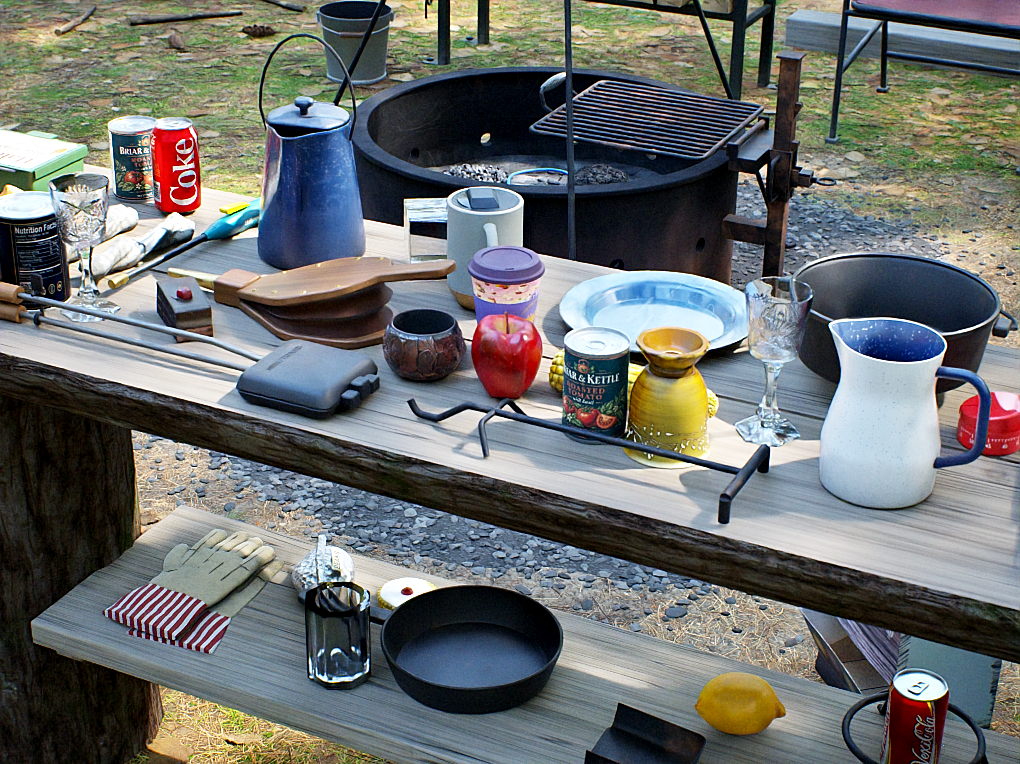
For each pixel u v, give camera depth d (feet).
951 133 17.057
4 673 7.944
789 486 5.784
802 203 15.284
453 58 18.967
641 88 12.747
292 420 6.127
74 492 7.749
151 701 8.586
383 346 6.397
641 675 7.350
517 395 6.269
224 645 7.484
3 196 6.895
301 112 7.142
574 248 11.021
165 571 7.849
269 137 7.154
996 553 5.438
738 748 6.932
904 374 5.466
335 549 7.902
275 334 6.717
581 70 13.650
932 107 17.784
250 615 7.686
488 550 10.228
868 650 8.572
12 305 6.773
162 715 8.783
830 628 9.146
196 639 7.487
